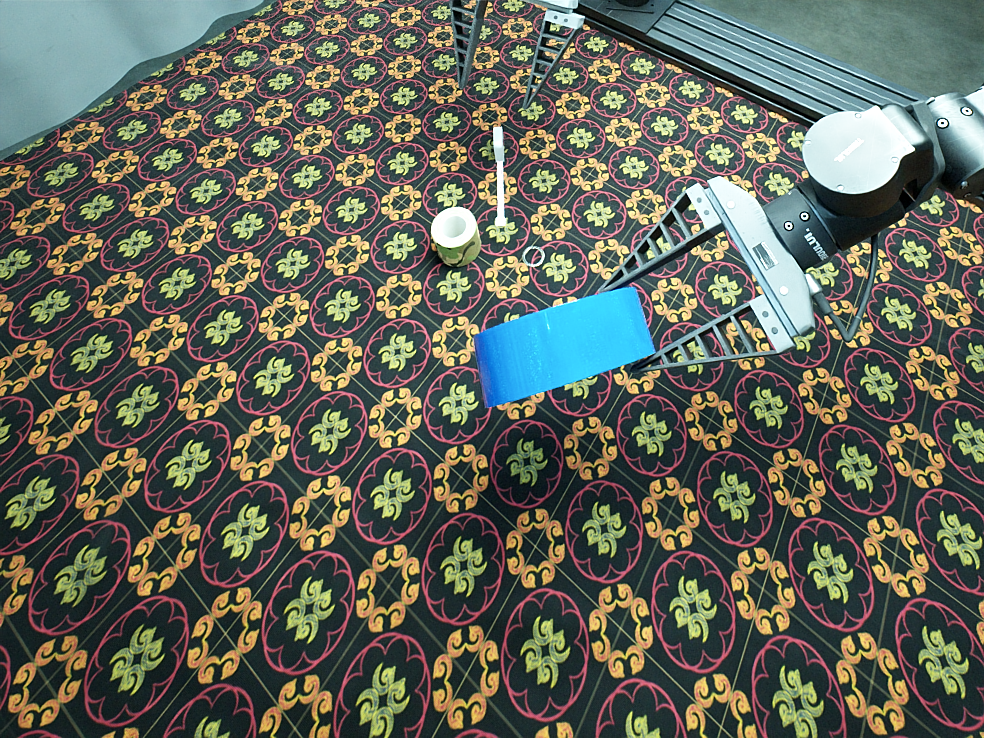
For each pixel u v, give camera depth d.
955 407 0.590
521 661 0.460
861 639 0.474
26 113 0.781
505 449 0.554
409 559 0.499
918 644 0.474
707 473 0.545
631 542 0.509
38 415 0.571
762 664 0.463
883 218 0.406
